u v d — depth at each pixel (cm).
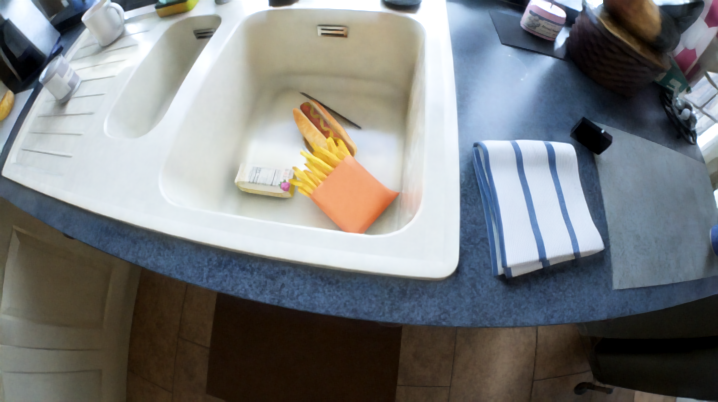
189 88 34.9
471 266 27.0
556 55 41.2
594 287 25.8
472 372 97.3
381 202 45.2
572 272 26.6
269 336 101.3
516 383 94.2
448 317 25.0
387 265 26.1
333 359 98.9
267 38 47.9
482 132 33.6
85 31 46.5
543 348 100.0
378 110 56.7
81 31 48.3
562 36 44.7
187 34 46.2
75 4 48.6
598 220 29.2
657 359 49.7
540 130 34.2
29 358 32.8
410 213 34.6
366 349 100.9
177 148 32.5
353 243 27.0
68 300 57.7
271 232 27.2
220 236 26.6
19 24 27.9
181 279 25.4
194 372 92.2
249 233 27.0
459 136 33.2
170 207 27.8
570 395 89.1
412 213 32.9
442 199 29.1
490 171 29.2
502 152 29.7
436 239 27.4
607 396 85.7
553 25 39.1
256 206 47.8
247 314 104.3
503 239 26.4
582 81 39.4
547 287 26.0
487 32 42.4
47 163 30.8
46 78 29.3
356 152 52.7
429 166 30.6
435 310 25.3
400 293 25.9
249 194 48.6
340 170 44.4
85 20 34.2
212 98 38.8
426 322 24.8
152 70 41.8
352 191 44.4
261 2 43.7
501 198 28.1
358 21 44.2
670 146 35.4
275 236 27.0
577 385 90.0
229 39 39.8
